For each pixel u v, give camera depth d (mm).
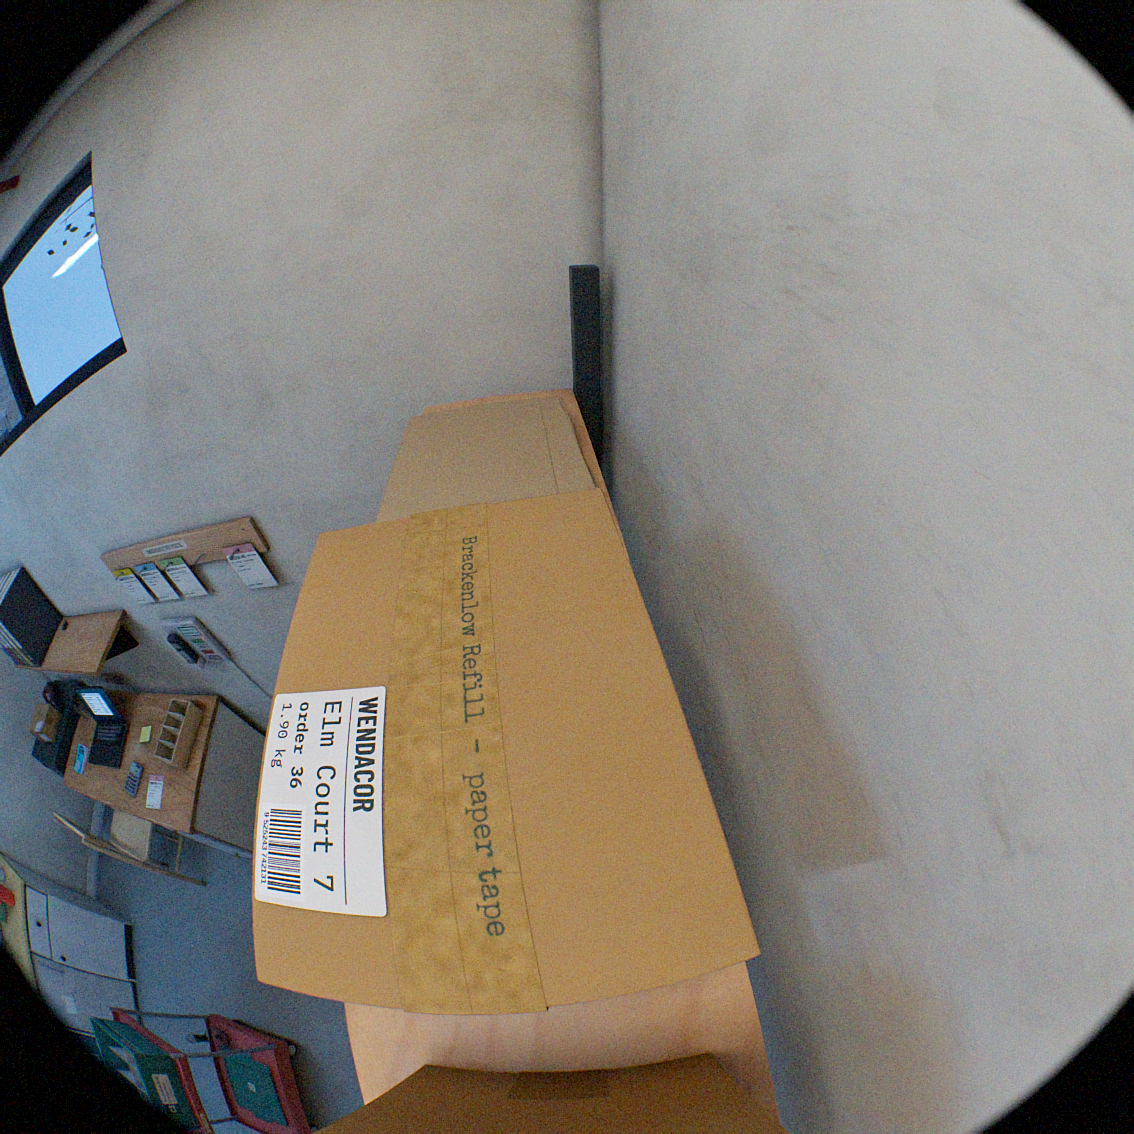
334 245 486
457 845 128
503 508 262
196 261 409
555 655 188
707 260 266
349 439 734
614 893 116
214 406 605
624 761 152
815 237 151
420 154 418
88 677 1120
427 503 424
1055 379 63
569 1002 87
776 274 192
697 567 405
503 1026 141
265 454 708
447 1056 120
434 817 135
